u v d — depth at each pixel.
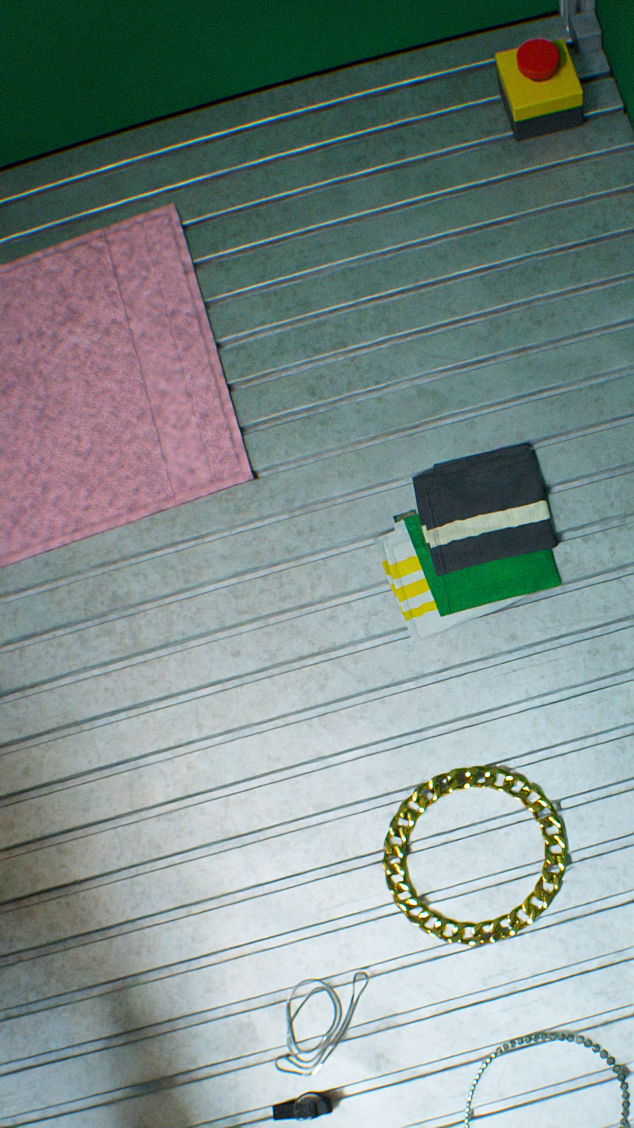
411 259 1.155
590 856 1.061
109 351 1.137
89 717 1.075
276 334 1.142
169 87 1.154
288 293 1.150
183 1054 1.019
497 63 1.140
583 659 1.081
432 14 1.165
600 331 1.151
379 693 1.089
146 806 1.059
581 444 1.118
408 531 1.095
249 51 1.140
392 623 1.088
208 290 1.152
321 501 1.116
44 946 1.048
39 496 1.110
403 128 1.197
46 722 1.074
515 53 1.138
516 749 1.067
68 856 1.051
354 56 1.192
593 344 1.137
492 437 1.120
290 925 1.039
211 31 1.098
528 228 1.161
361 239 1.160
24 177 1.180
